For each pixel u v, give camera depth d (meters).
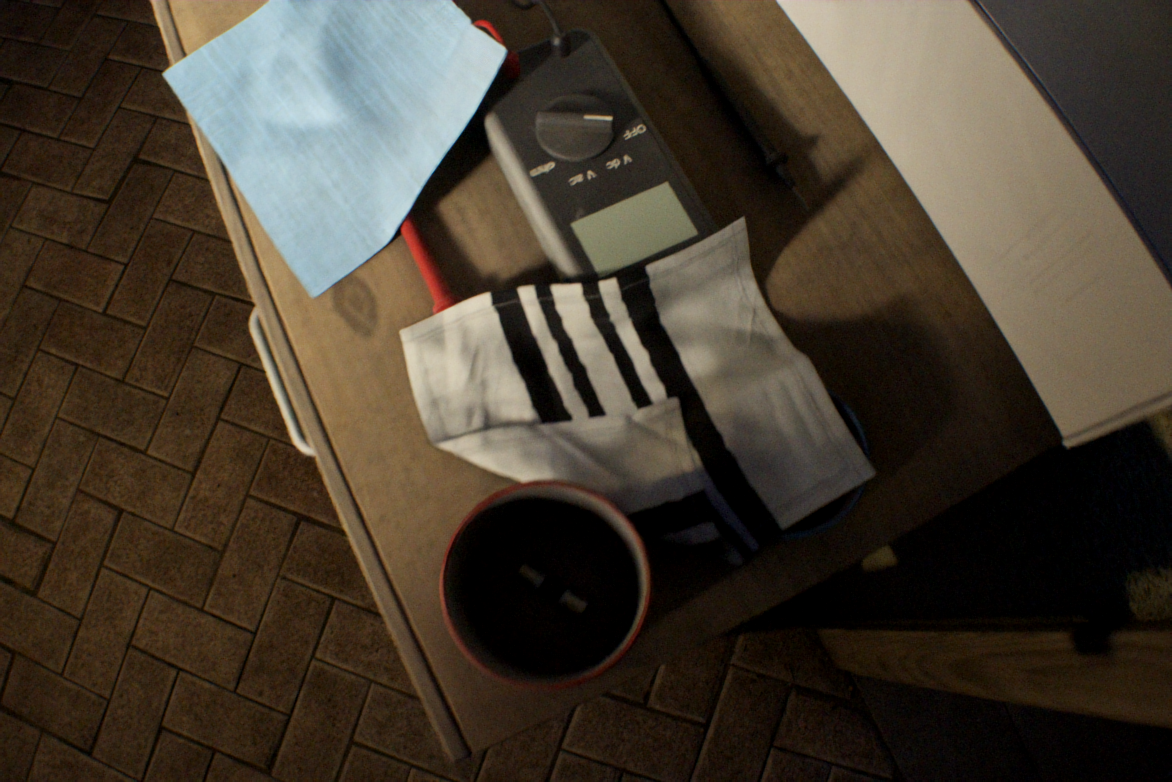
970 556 0.704
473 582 0.432
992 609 0.702
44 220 1.447
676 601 0.433
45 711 1.223
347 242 0.483
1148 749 1.193
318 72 0.502
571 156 0.450
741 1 0.529
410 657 0.426
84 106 1.512
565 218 0.445
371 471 0.452
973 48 0.259
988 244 0.304
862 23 0.311
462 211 0.490
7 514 1.308
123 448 1.338
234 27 0.527
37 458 1.335
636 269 0.437
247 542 1.296
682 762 1.209
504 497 0.374
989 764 1.197
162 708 1.232
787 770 1.203
